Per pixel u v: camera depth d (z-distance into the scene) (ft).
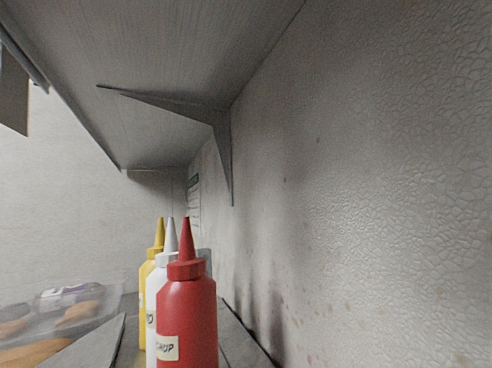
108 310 3.118
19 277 3.186
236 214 1.714
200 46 1.120
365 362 0.673
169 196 4.303
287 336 1.067
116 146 2.610
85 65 1.201
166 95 1.561
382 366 0.622
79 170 3.648
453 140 0.471
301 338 0.966
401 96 0.569
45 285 3.313
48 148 3.481
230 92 1.579
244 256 1.569
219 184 2.151
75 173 3.618
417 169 0.536
